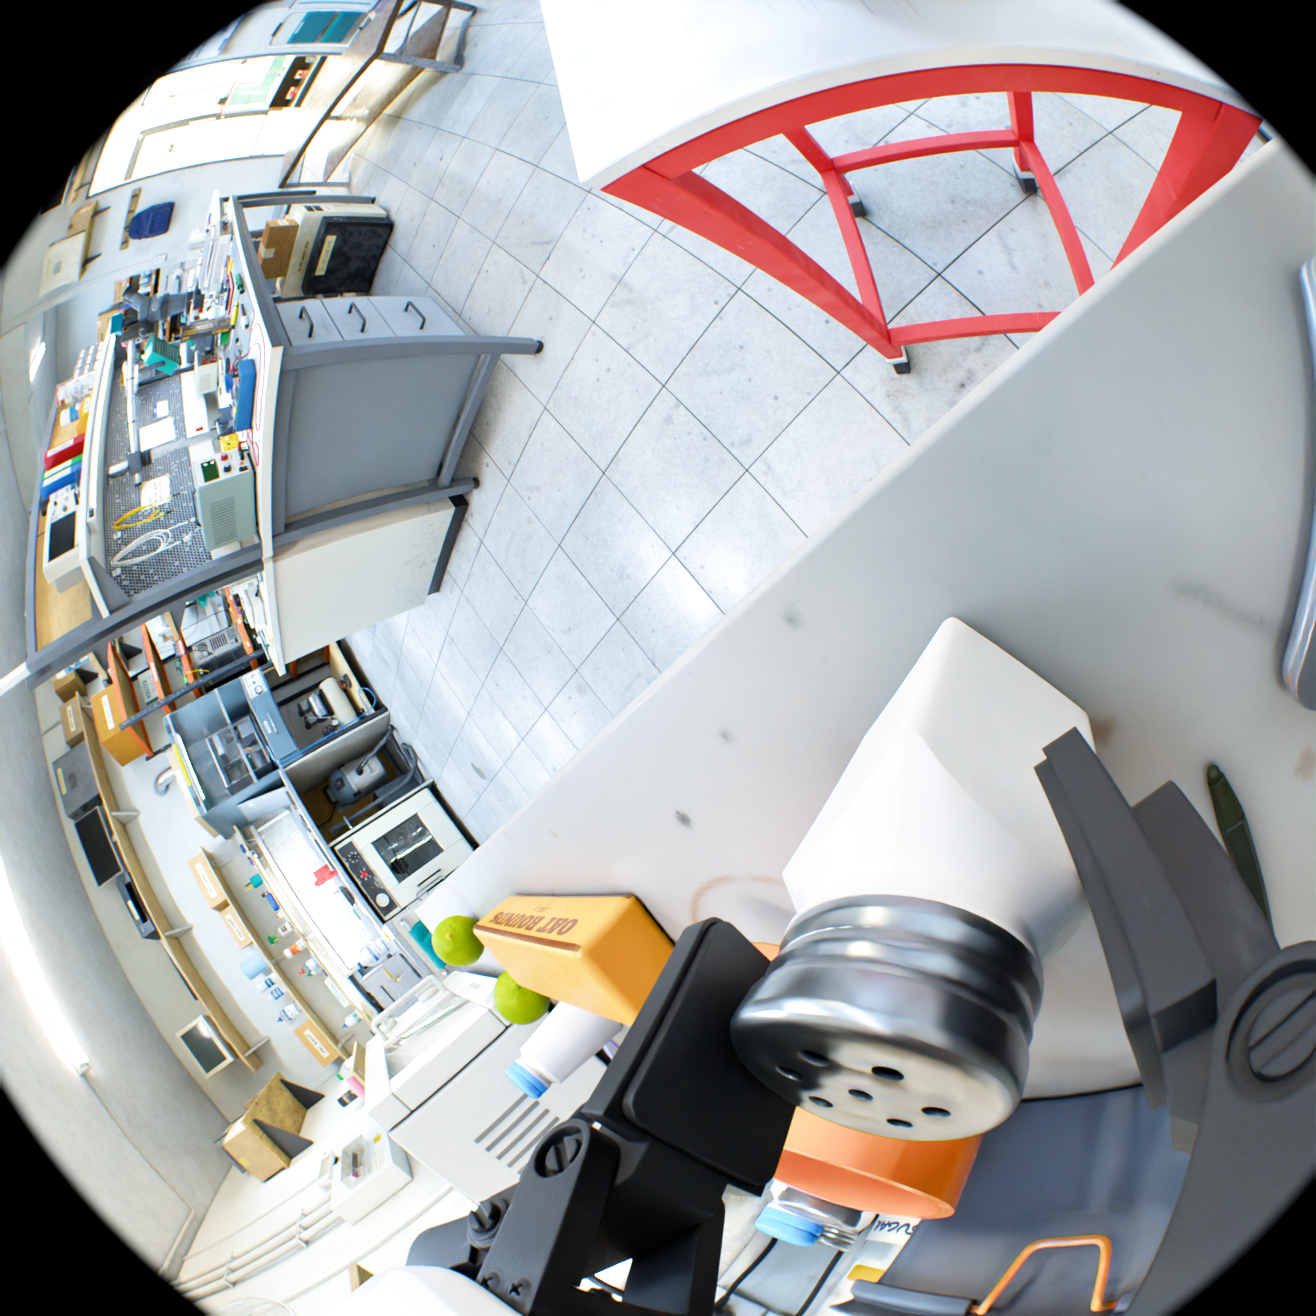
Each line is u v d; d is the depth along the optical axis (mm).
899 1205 85
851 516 112
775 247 287
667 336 989
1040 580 92
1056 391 73
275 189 1540
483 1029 419
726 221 237
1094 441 73
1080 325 63
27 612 406
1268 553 54
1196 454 59
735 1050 55
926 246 620
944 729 68
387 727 3111
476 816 2810
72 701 1582
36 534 441
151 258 1053
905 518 105
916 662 118
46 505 415
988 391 82
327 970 2253
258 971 1954
